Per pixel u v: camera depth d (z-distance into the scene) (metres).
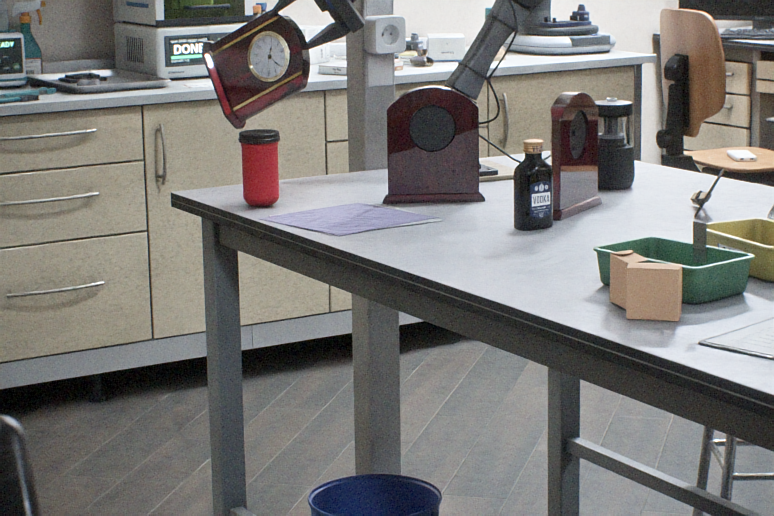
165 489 3.982
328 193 3.116
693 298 2.226
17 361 4.522
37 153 4.448
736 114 5.896
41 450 4.280
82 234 4.548
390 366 3.482
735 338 2.047
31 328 4.520
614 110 3.067
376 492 3.233
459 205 2.973
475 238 2.688
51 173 4.476
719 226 2.506
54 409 4.622
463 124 2.979
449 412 4.532
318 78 4.871
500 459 4.150
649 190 3.087
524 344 2.323
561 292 2.317
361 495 3.231
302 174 4.850
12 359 4.508
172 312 4.718
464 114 2.976
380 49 3.298
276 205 3.005
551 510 3.671
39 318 4.526
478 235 2.711
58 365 4.582
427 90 2.966
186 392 4.758
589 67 5.264
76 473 4.104
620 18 6.118
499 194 3.074
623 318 2.171
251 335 4.860
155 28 4.827
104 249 4.586
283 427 4.430
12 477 0.804
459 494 3.914
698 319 2.159
